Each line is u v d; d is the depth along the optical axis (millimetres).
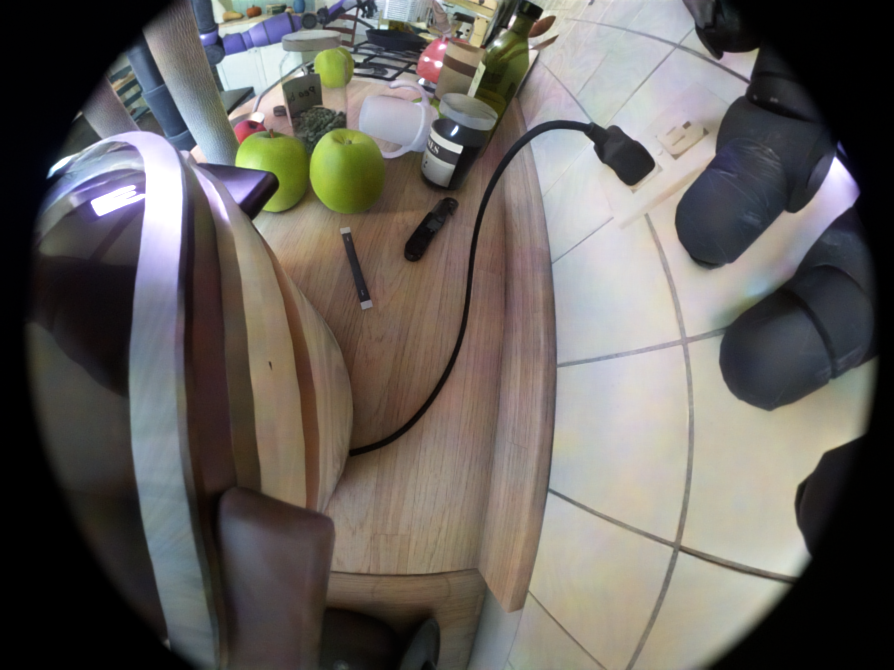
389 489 182
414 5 810
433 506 188
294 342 68
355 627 98
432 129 218
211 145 125
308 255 219
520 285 245
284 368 56
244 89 767
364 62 410
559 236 209
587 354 153
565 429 155
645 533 69
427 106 227
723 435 53
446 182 277
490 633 125
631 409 107
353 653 68
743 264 54
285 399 52
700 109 55
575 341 168
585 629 58
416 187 291
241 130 171
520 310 236
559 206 213
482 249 293
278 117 257
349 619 106
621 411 113
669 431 80
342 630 89
